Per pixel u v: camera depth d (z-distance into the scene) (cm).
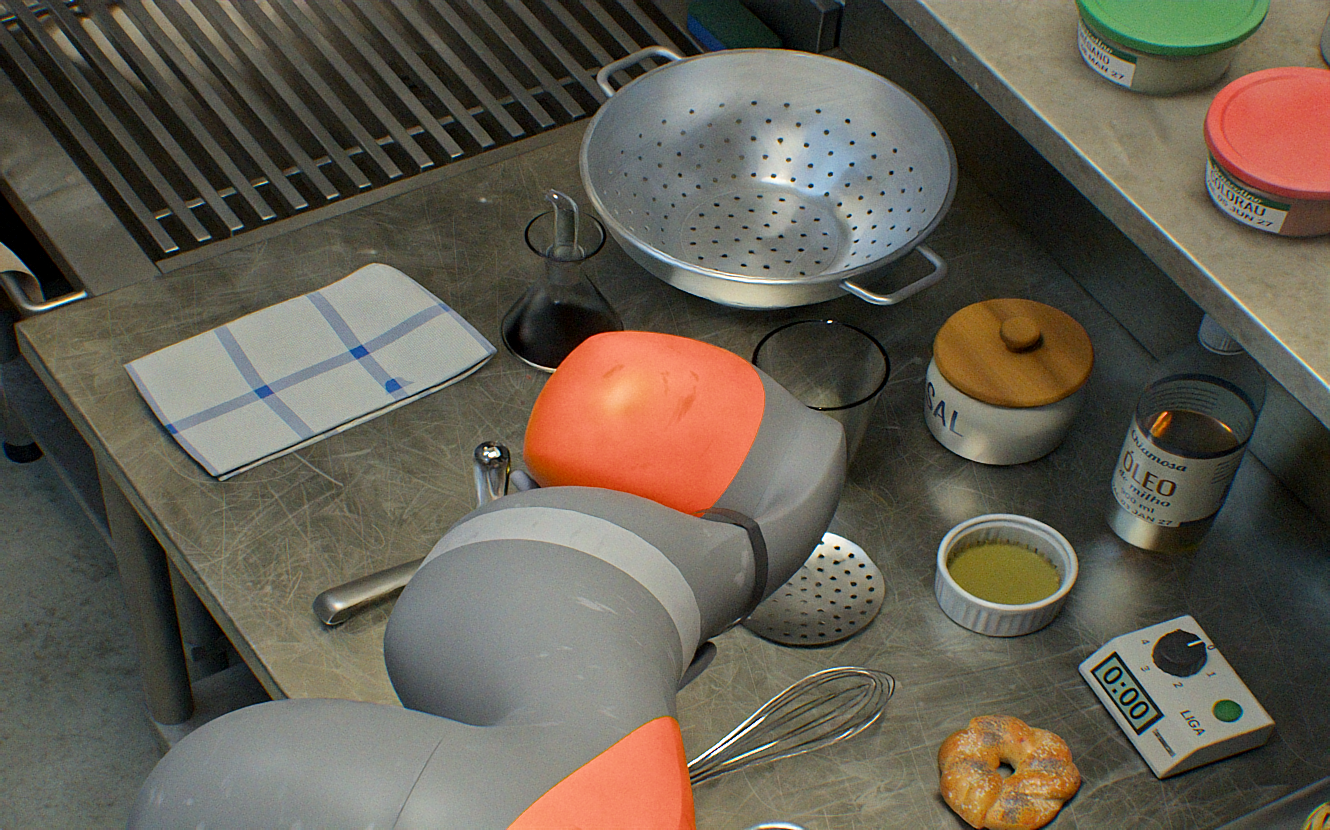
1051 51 170.6
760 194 232.4
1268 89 161.6
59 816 293.5
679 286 219.0
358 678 204.4
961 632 209.0
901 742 203.0
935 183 224.6
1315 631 210.4
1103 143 166.1
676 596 145.1
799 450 159.7
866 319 226.9
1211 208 163.3
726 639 207.7
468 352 220.6
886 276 229.8
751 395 159.3
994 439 214.8
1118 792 201.3
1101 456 219.5
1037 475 218.1
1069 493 217.2
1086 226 224.9
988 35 171.2
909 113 226.6
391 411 219.3
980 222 233.8
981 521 209.9
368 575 207.2
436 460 216.6
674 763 133.7
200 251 238.6
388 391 219.6
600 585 141.2
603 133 224.6
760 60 229.0
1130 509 210.8
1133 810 200.4
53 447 298.0
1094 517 215.9
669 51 229.3
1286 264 160.9
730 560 150.7
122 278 236.5
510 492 215.1
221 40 266.4
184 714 273.3
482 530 145.1
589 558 142.5
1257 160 158.2
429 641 140.9
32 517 316.1
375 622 207.4
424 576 144.0
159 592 253.6
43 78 250.1
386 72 252.3
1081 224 225.4
